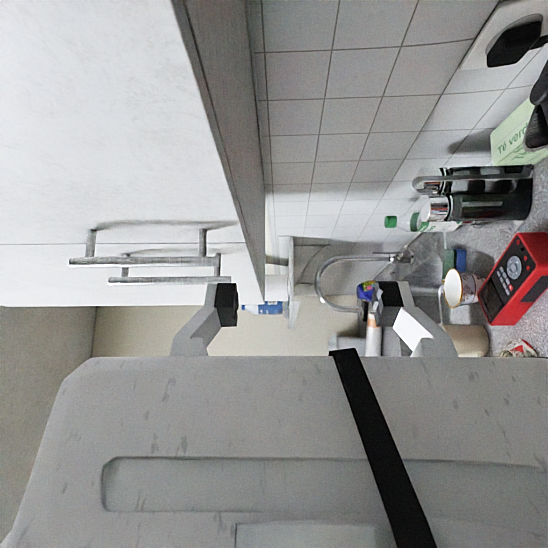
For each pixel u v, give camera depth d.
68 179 0.315
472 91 0.638
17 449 1.755
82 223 0.409
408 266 1.394
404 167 0.870
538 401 0.134
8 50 0.195
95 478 0.124
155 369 0.147
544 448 0.125
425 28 0.523
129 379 0.145
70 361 2.154
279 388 0.140
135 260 0.413
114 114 0.234
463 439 0.127
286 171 0.884
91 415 0.137
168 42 0.183
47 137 0.258
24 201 0.357
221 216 0.387
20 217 0.394
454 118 0.703
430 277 1.415
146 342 2.395
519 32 0.520
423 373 0.142
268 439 0.129
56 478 0.124
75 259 0.417
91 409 0.138
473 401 0.135
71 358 2.164
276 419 0.133
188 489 0.123
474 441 0.127
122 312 2.446
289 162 0.846
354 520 0.114
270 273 1.869
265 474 0.125
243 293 0.791
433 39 0.540
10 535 0.119
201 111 0.231
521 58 0.543
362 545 0.100
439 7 0.499
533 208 0.713
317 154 0.815
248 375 0.144
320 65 0.580
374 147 0.791
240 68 0.420
